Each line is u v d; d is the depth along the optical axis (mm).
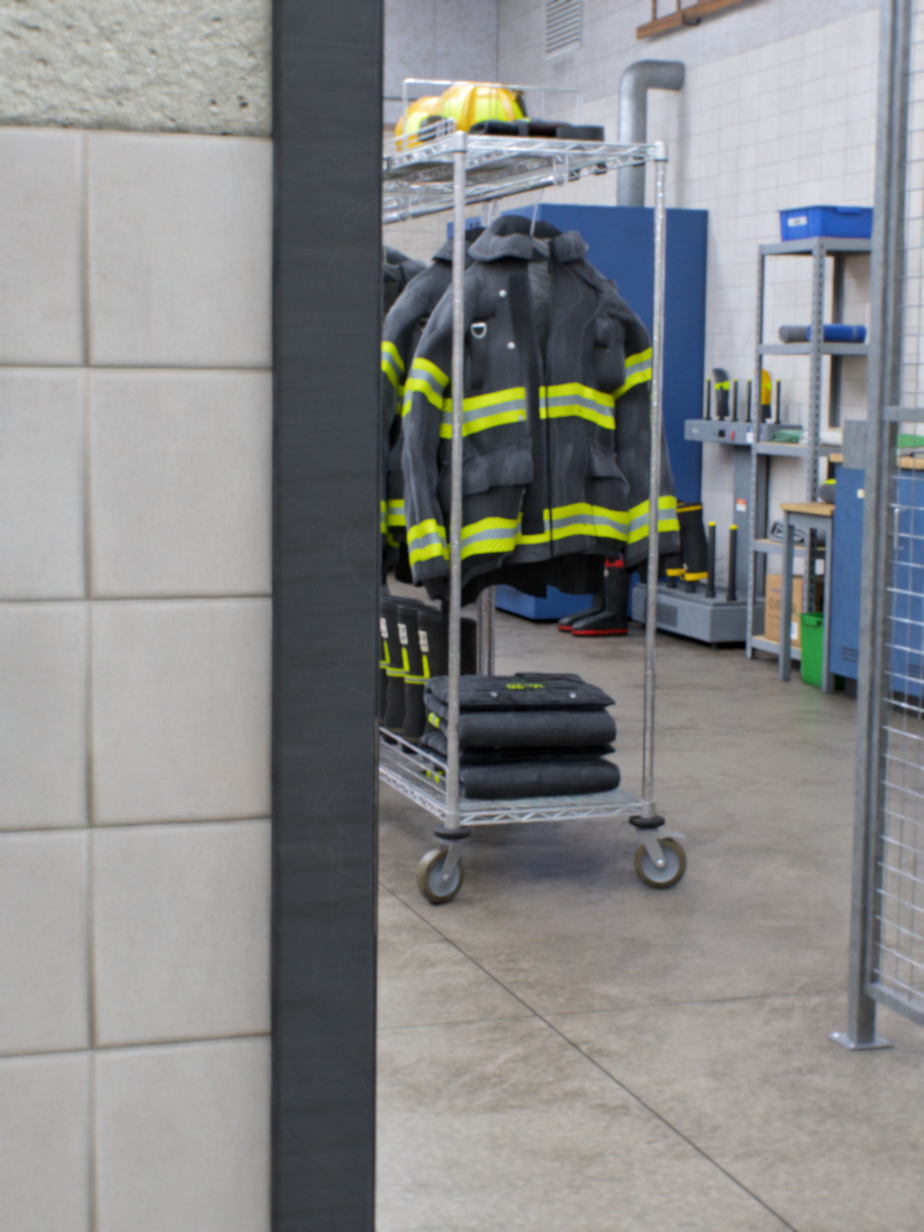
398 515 5375
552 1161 3364
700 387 10786
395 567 5510
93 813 1042
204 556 1044
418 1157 3374
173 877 1057
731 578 9810
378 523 1106
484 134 5213
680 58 10983
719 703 8139
